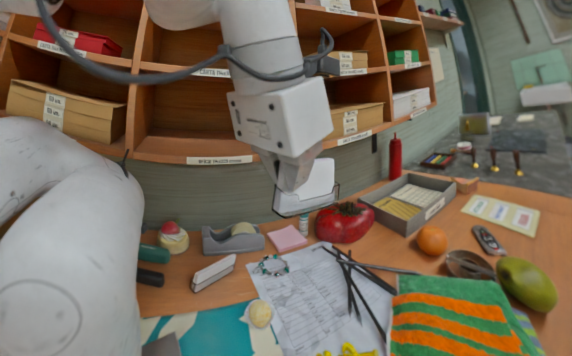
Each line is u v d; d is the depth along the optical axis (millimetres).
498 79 1098
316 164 179
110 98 424
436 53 931
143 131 317
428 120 706
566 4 563
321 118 153
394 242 188
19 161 73
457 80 932
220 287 144
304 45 668
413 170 478
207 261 206
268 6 180
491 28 1297
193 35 572
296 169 139
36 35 255
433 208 222
